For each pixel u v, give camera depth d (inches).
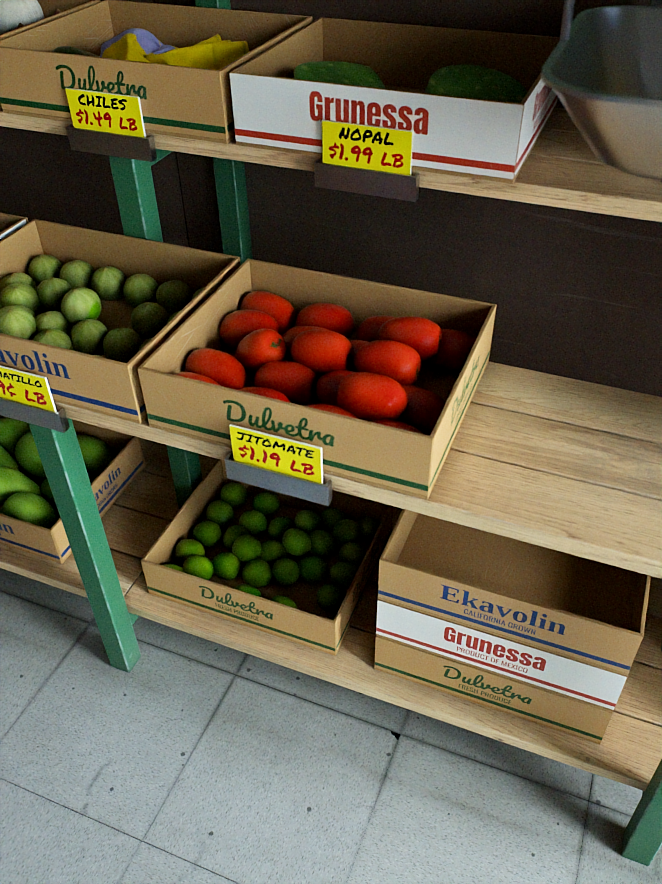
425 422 34.95
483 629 42.76
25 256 46.58
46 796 48.72
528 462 34.99
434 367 39.69
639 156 23.63
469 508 32.90
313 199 53.33
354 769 49.76
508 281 51.64
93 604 50.88
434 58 42.99
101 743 51.31
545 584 45.00
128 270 46.26
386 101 34.53
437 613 43.39
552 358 53.93
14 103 42.04
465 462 35.05
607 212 34.11
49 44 44.41
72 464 43.15
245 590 51.20
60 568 55.36
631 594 44.38
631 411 37.62
